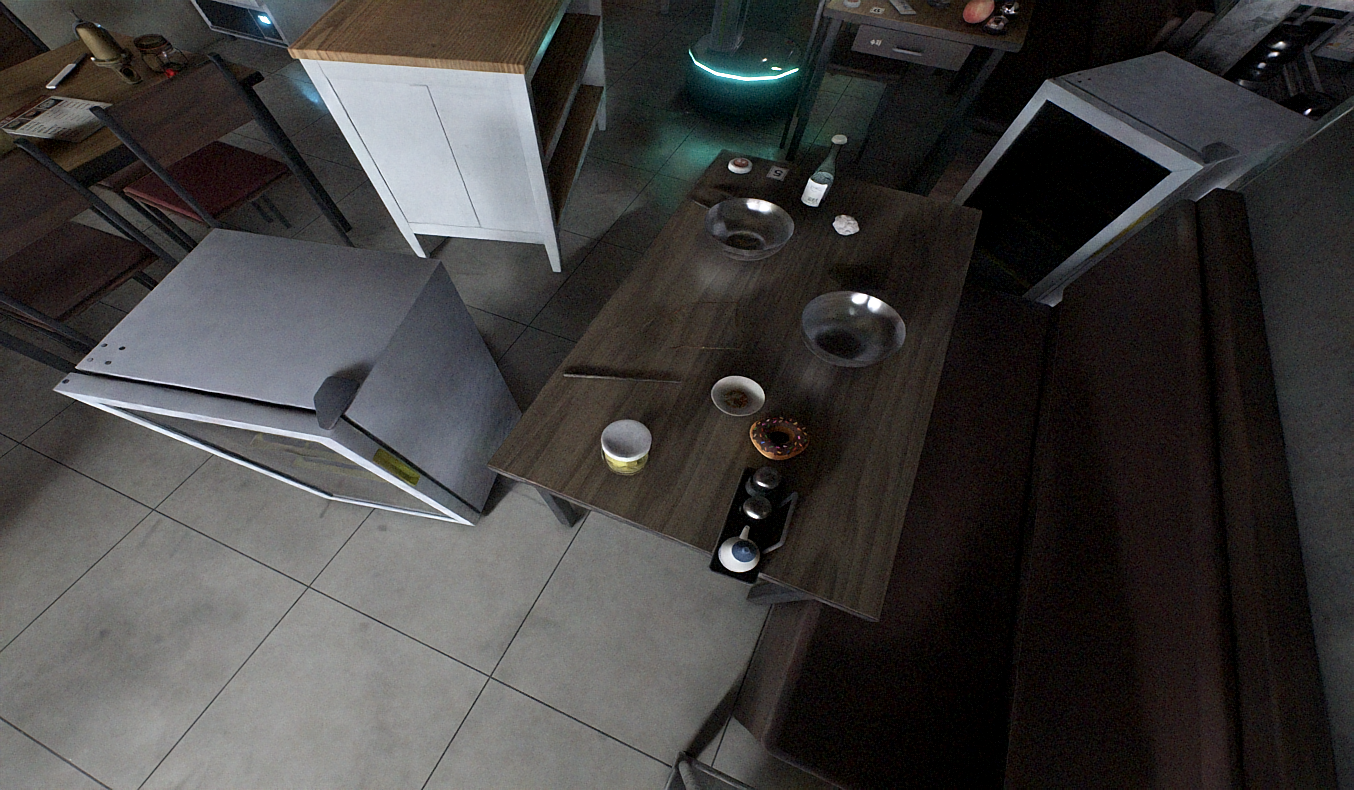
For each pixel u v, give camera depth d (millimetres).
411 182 1733
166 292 934
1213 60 1540
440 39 1364
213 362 853
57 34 2521
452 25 1407
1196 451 776
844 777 879
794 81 2616
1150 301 1030
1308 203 902
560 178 2043
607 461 876
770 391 989
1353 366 710
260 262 977
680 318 1084
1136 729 661
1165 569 728
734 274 1155
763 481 799
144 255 1527
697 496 874
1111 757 674
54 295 1426
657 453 916
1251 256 955
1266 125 1264
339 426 798
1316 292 810
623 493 876
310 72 1394
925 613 1020
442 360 1083
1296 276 856
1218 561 683
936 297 1124
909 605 1028
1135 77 1381
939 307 1109
